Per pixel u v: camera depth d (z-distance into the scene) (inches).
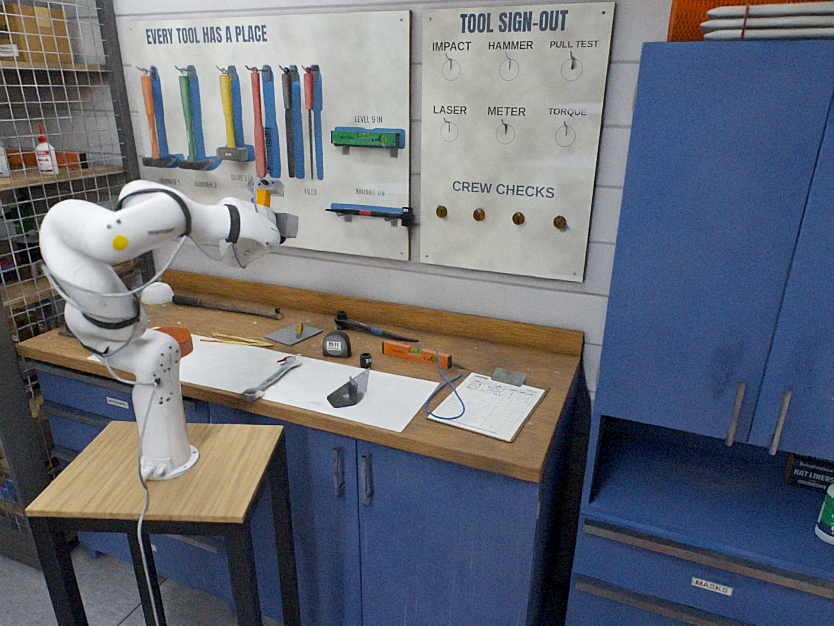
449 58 64.97
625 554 59.17
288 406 60.09
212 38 76.37
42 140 78.95
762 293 46.45
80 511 45.39
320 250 81.85
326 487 63.47
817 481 61.81
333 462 59.50
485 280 73.88
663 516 58.44
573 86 61.88
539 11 60.75
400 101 69.57
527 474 51.23
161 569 81.08
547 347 72.83
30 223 96.61
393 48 67.80
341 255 80.80
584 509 60.01
